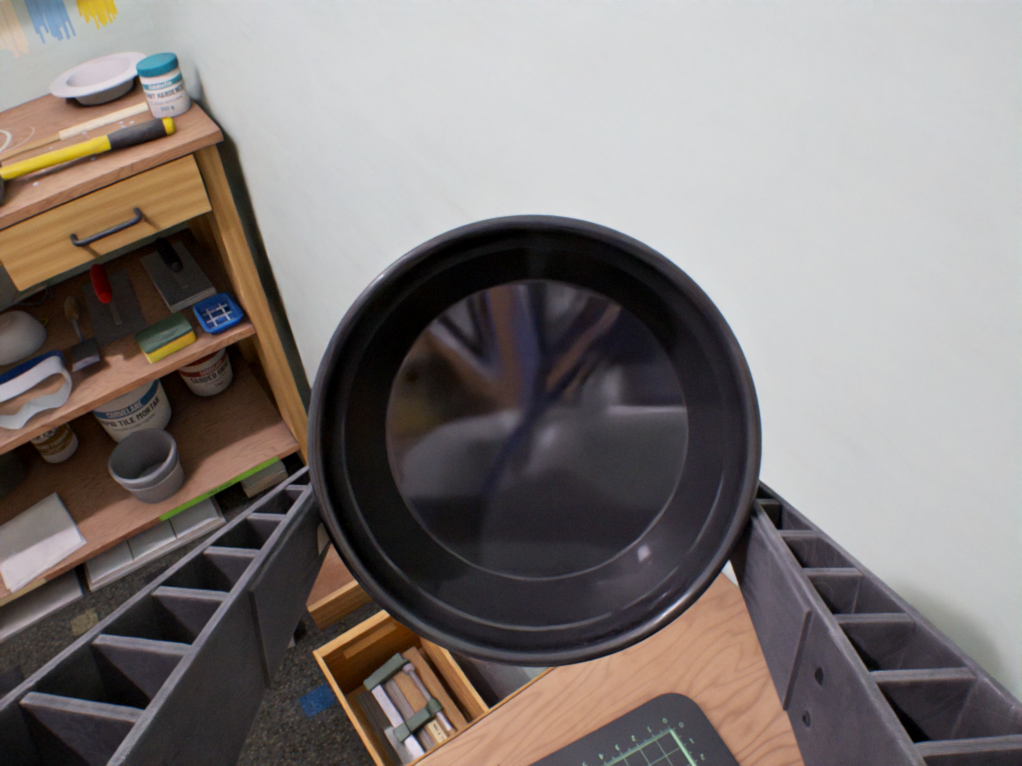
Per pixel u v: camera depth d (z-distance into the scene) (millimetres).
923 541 287
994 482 245
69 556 1364
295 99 732
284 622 126
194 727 92
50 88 1132
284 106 776
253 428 1581
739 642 400
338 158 700
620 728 367
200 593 109
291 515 135
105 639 96
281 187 948
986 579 265
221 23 848
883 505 300
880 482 296
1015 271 206
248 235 1327
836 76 230
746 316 323
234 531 131
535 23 353
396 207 628
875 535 311
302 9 605
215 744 98
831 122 240
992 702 83
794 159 262
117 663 96
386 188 628
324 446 145
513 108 406
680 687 384
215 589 124
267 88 801
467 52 418
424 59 466
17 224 929
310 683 1293
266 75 782
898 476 285
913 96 210
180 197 1053
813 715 102
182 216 1073
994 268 212
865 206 245
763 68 254
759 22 245
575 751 361
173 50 1189
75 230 985
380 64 525
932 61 199
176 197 1049
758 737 361
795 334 302
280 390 1424
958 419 248
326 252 897
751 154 278
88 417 1634
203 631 99
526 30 362
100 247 1022
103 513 1436
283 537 129
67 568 1357
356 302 141
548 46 353
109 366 1241
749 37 252
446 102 468
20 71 1169
